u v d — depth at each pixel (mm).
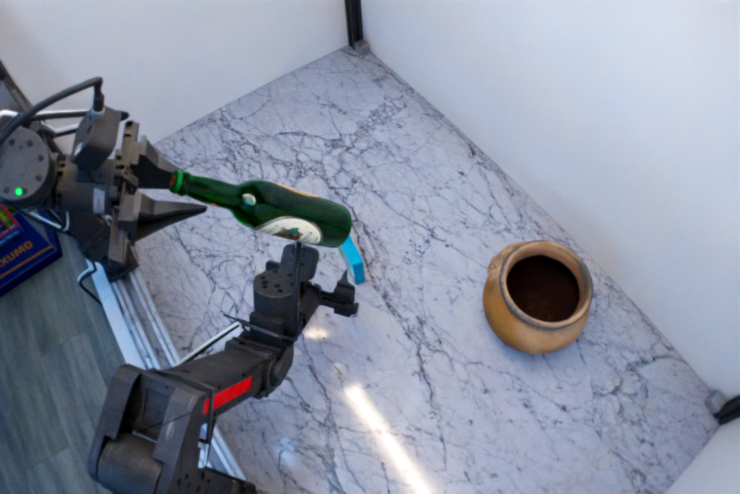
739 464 511
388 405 803
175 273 949
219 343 872
